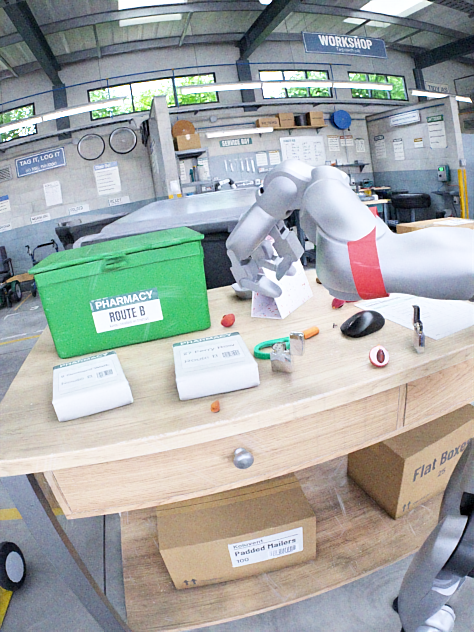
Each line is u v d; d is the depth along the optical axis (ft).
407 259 0.990
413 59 23.717
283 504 3.128
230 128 22.445
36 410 2.096
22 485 1.798
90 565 3.947
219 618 2.620
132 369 2.501
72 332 2.778
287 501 3.156
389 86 18.699
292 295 3.166
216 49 21.120
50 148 20.537
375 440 2.323
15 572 3.460
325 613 3.007
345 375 2.026
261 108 22.783
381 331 2.485
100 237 5.395
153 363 2.550
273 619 3.053
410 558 3.401
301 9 16.104
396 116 20.635
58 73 19.515
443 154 18.027
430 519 3.206
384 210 15.908
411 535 3.090
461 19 15.801
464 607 2.535
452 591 1.474
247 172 23.401
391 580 3.196
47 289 2.646
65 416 1.932
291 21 18.475
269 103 21.733
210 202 5.991
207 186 23.134
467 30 17.355
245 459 1.996
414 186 21.314
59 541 1.946
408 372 1.981
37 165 20.485
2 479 1.765
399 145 21.501
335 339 2.489
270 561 3.016
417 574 1.535
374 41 12.962
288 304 3.090
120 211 22.508
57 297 2.680
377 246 1.023
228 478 2.137
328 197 1.199
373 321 2.457
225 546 2.863
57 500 1.957
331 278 1.110
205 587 2.975
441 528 1.509
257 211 1.629
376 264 1.003
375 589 3.143
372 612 2.874
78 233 15.338
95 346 2.850
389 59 23.394
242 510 3.135
